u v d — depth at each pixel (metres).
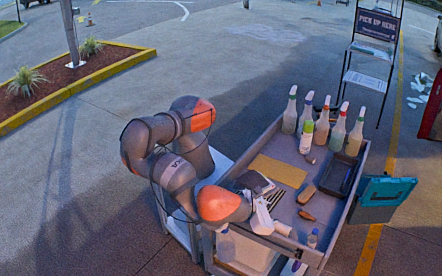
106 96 3.934
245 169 1.563
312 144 1.741
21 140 3.055
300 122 1.795
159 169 1.042
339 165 1.570
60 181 2.499
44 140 3.056
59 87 4.063
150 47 5.736
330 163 1.552
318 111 3.127
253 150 1.621
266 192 1.405
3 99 3.856
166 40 6.118
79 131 3.207
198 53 5.317
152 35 6.540
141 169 1.099
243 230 1.219
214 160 1.745
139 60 4.984
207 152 1.595
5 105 3.680
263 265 1.445
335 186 1.434
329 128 1.764
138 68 4.770
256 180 1.453
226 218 0.994
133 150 1.077
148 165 1.082
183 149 1.536
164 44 5.869
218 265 1.658
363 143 1.665
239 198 1.041
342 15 9.514
